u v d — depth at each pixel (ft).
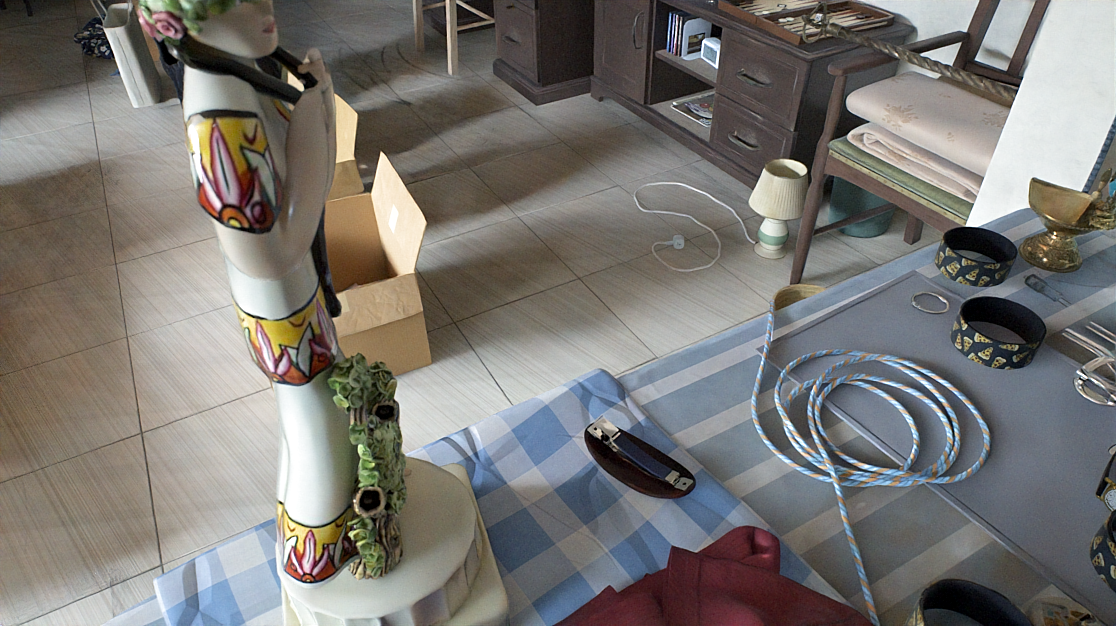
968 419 1.788
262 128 0.811
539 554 1.537
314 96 0.851
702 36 8.951
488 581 1.390
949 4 6.971
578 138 9.589
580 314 6.794
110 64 12.080
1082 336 1.943
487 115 10.209
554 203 8.337
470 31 12.878
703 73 8.546
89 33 12.043
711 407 1.851
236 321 6.838
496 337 6.573
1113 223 2.084
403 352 6.102
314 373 1.001
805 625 1.344
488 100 10.603
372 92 10.930
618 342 6.479
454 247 7.702
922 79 5.804
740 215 8.043
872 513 1.598
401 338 6.009
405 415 5.866
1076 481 1.641
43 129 10.194
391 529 1.246
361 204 6.701
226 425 5.832
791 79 7.165
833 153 6.045
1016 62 5.968
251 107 0.796
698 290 7.027
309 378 0.999
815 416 1.803
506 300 6.985
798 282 6.981
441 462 1.725
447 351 6.444
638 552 1.535
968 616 1.410
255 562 1.538
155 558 4.919
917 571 1.490
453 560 1.310
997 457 1.697
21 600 4.710
